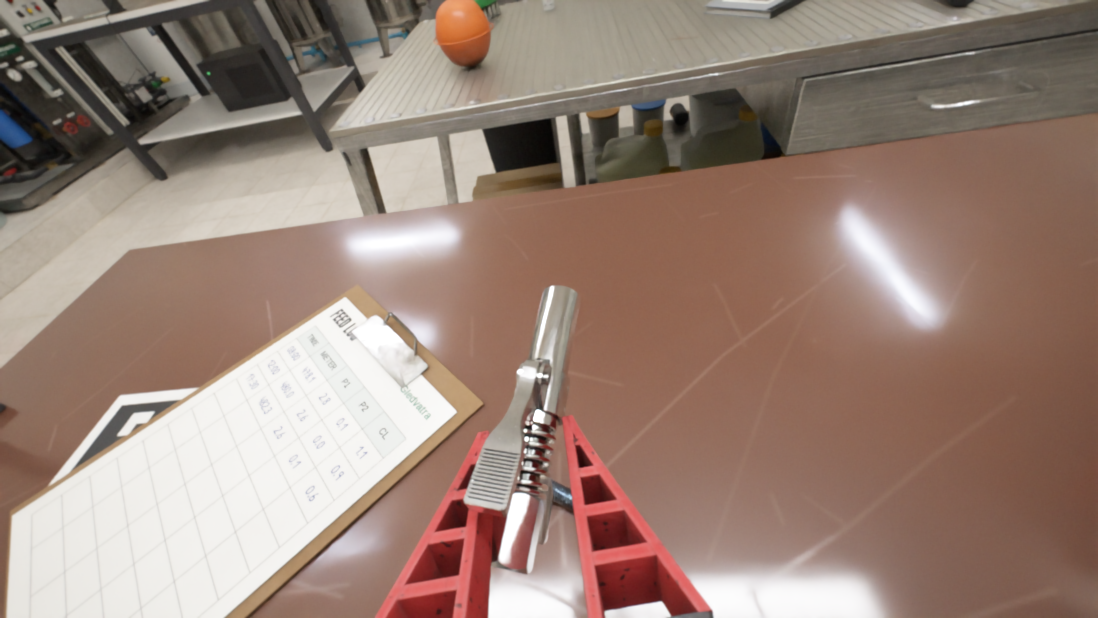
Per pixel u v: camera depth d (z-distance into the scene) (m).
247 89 2.637
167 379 0.421
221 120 2.645
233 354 0.430
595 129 1.611
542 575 0.251
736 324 0.350
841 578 0.226
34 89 2.430
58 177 2.495
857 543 0.235
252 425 0.359
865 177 0.450
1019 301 0.320
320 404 0.361
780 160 0.498
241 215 2.226
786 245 0.402
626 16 0.780
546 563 0.255
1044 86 0.569
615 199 0.501
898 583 0.221
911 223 0.394
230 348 0.437
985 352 0.297
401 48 0.904
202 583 0.277
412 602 0.105
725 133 1.062
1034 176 0.408
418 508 0.291
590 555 0.105
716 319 0.357
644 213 0.473
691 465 0.279
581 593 0.241
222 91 2.646
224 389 0.393
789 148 0.640
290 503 0.304
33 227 2.205
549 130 1.311
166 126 2.764
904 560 0.227
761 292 0.368
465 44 0.672
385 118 0.634
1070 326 0.300
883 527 0.238
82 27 2.126
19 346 1.753
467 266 0.463
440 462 0.311
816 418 0.286
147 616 0.269
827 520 0.245
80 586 0.289
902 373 0.297
